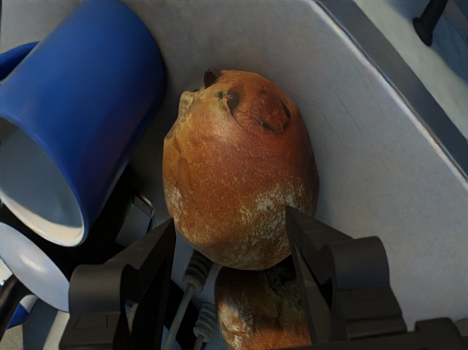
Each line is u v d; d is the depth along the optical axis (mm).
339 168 242
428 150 210
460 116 265
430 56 270
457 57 305
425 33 269
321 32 193
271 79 221
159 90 240
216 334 447
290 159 208
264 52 212
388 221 253
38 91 175
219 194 207
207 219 216
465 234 234
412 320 305
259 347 296
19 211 225
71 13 214
